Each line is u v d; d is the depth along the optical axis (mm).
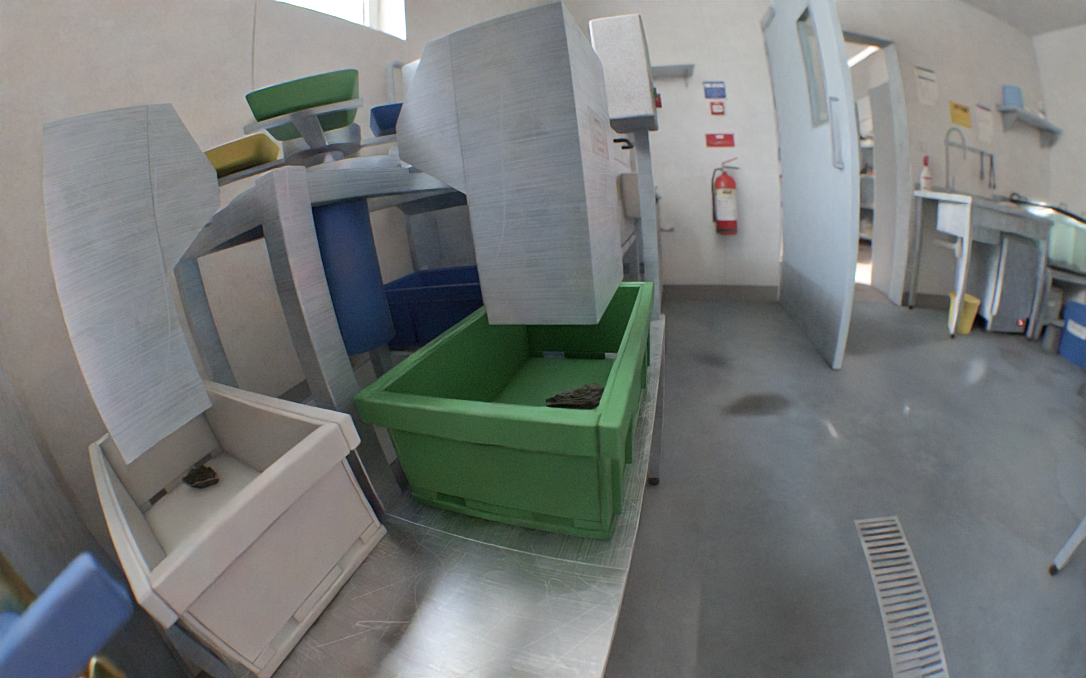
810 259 1679
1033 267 1011
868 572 552
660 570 733
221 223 272
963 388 1020
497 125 269
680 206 2335
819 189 1432
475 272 902
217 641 125
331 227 421
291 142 364
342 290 453
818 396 1255
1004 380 946
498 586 261
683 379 1547
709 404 1342
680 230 2402
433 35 1040
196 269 365
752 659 475
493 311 341
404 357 1098
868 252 4040
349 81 265
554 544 299
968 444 748
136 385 166
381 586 257
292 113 250
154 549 171
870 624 436
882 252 2289
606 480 270
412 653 199
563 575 267
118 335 150
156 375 185
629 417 272
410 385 354
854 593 521
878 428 992
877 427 998
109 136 108
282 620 184
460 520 334
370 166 357
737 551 734
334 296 453
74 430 227
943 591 400
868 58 2523
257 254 605
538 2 1944
